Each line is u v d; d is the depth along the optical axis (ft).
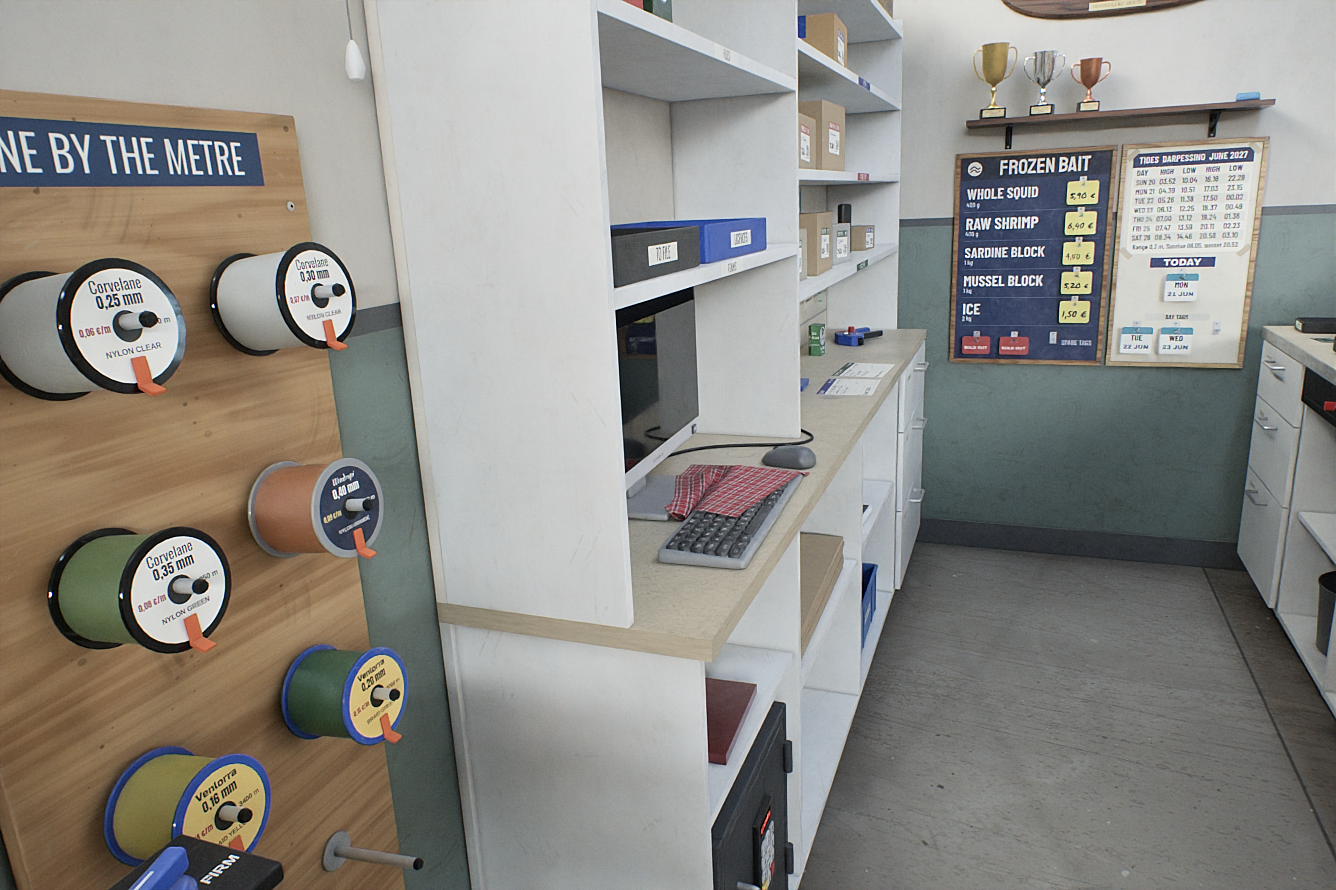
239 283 2.691
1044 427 11.295
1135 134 10.139
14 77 2.258
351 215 3.414
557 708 3.993
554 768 4.090
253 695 2.994
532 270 3.441
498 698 4.102
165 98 2.655
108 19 2.479
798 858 5.836
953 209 11.020
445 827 4.215
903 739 7.869
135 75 2.563
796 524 4.911
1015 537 11.757
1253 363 10.303
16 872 2.339
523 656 3.986
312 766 3.270
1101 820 6.761
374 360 3.579
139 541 2.320
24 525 2.268
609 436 3.507
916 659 9.196
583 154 3.246
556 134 3.264
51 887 2.382
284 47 3.067
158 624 2.281
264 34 2.984
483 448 3.735
